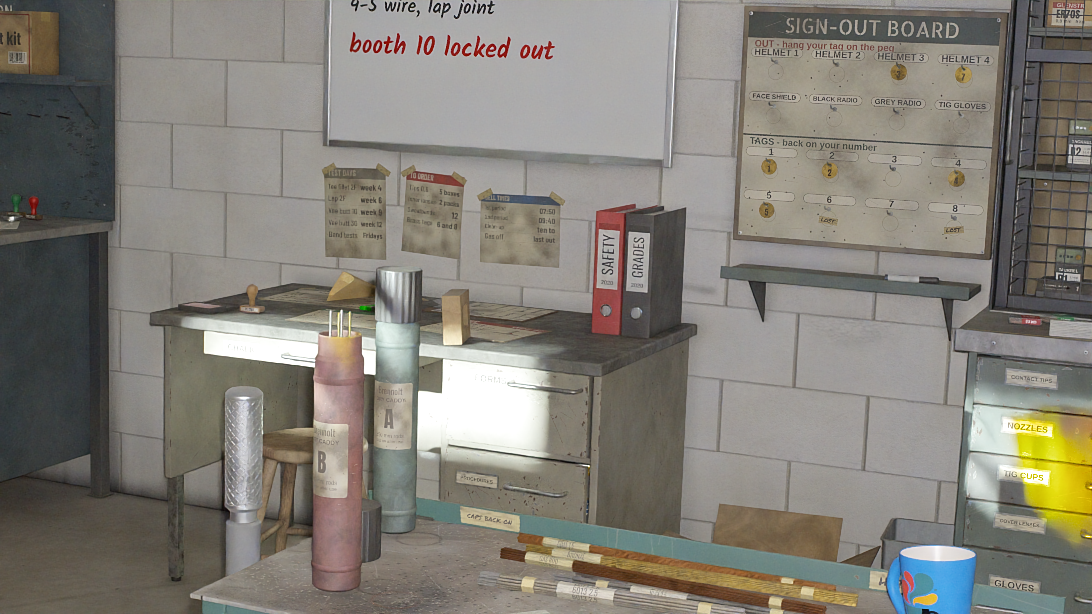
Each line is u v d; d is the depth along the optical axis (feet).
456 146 15.691
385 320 7.565
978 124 13.657
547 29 15.168
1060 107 13.441
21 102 17.673
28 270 16.526
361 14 15.925
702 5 14.589
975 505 11.989
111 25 17.073
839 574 7.181
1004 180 12.588
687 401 15.112
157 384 17.509
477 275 15.819
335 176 16.299
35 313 16.681
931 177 13.868
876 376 14.376
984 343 11.721
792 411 14.722
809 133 14.242
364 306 14.923
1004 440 11.846
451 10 15.535
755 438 14.894
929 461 14.280
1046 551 11.822
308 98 16.322
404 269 7.603
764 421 14.840
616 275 14.111
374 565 7.243
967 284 13.838
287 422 16.529
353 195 16.244
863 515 14.580
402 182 16.016
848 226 14.206
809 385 14.629
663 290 14.333
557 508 13.211
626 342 13.832
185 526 16.764
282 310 14.857
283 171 16.545
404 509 7.709
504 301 15.735
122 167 17.339
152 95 17.072
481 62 15.477
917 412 14.270
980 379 11.860
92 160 17.385
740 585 7.082
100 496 17.666
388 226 16.141
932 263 14.056
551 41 15.167
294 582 6.974
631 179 15.063
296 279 16.641
